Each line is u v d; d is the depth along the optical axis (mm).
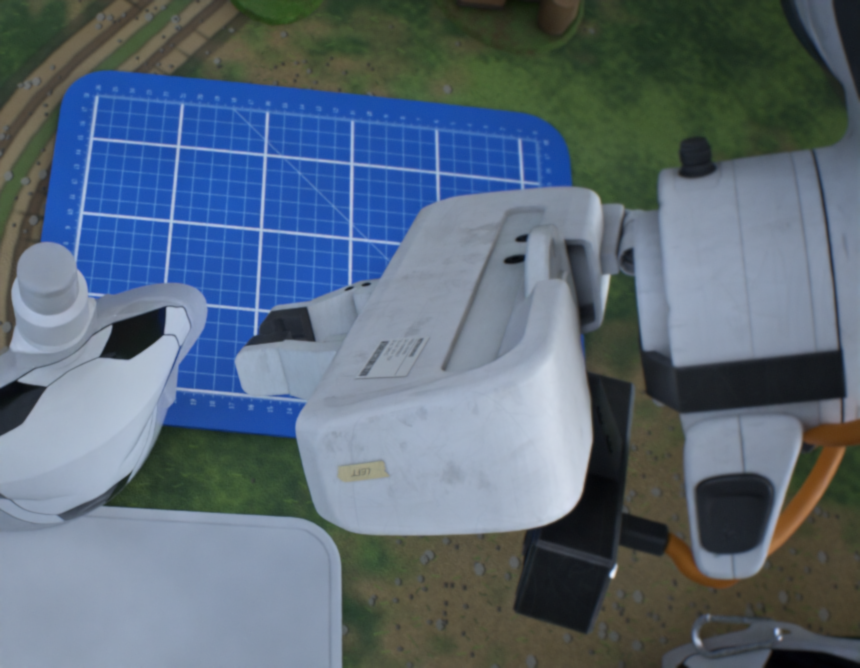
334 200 680
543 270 373
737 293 333
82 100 702
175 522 601
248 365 428
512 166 695
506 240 436
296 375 418
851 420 341
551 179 692
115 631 578
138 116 699
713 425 352
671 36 745
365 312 403
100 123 696
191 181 682
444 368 350
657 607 593
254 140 695
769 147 713
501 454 323
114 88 706
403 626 585
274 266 661
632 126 714
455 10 740
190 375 633
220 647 576
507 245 431
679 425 634
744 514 369
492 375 319
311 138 697
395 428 327
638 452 627
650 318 356
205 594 587
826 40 314
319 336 453
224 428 621
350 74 721
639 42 742
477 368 324
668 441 630
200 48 724
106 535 597
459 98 717
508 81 724
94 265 657
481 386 318
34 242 665
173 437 621
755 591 598
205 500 608
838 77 349
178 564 592
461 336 369
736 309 333
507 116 709
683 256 341
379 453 332
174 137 693
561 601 374
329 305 449
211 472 614
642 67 733
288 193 681
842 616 593
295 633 580
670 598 595
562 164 697
